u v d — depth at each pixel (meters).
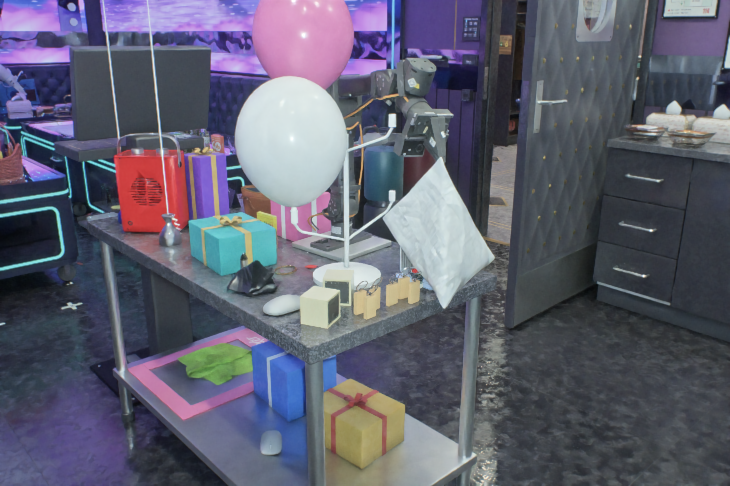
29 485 1.980
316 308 1.335
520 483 1.996
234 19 6.035
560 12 2.705
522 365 2.709
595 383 2.571
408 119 1.395
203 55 2.328
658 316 3.147
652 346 2.879
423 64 1.413
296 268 1.670
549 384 2.563
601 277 3.256
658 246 3.003
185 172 2.044
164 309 2.453
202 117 2.443
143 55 2.182
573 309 3.264
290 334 1.313
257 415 1.992
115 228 2.024
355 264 1.640
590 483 1.997
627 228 3.099
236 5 5.963
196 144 2.494
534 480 2.010
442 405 2.415
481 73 4.061
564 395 2.485
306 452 1.817
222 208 2.083
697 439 2.217
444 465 1.764
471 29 4.043
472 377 1.716
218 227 1.687
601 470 2.057
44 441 2.193
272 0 1.449
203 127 2.466
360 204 4.007
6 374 2.623
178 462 2.088
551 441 2.203
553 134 2.884
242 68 6.105
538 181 2.882
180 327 2.518
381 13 4.619
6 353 2.795
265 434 1.854
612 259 3.190
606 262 3.218
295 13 1.427
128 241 1.897
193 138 2.483
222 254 1.612
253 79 5.781
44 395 2.472
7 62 7.825
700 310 2.920
